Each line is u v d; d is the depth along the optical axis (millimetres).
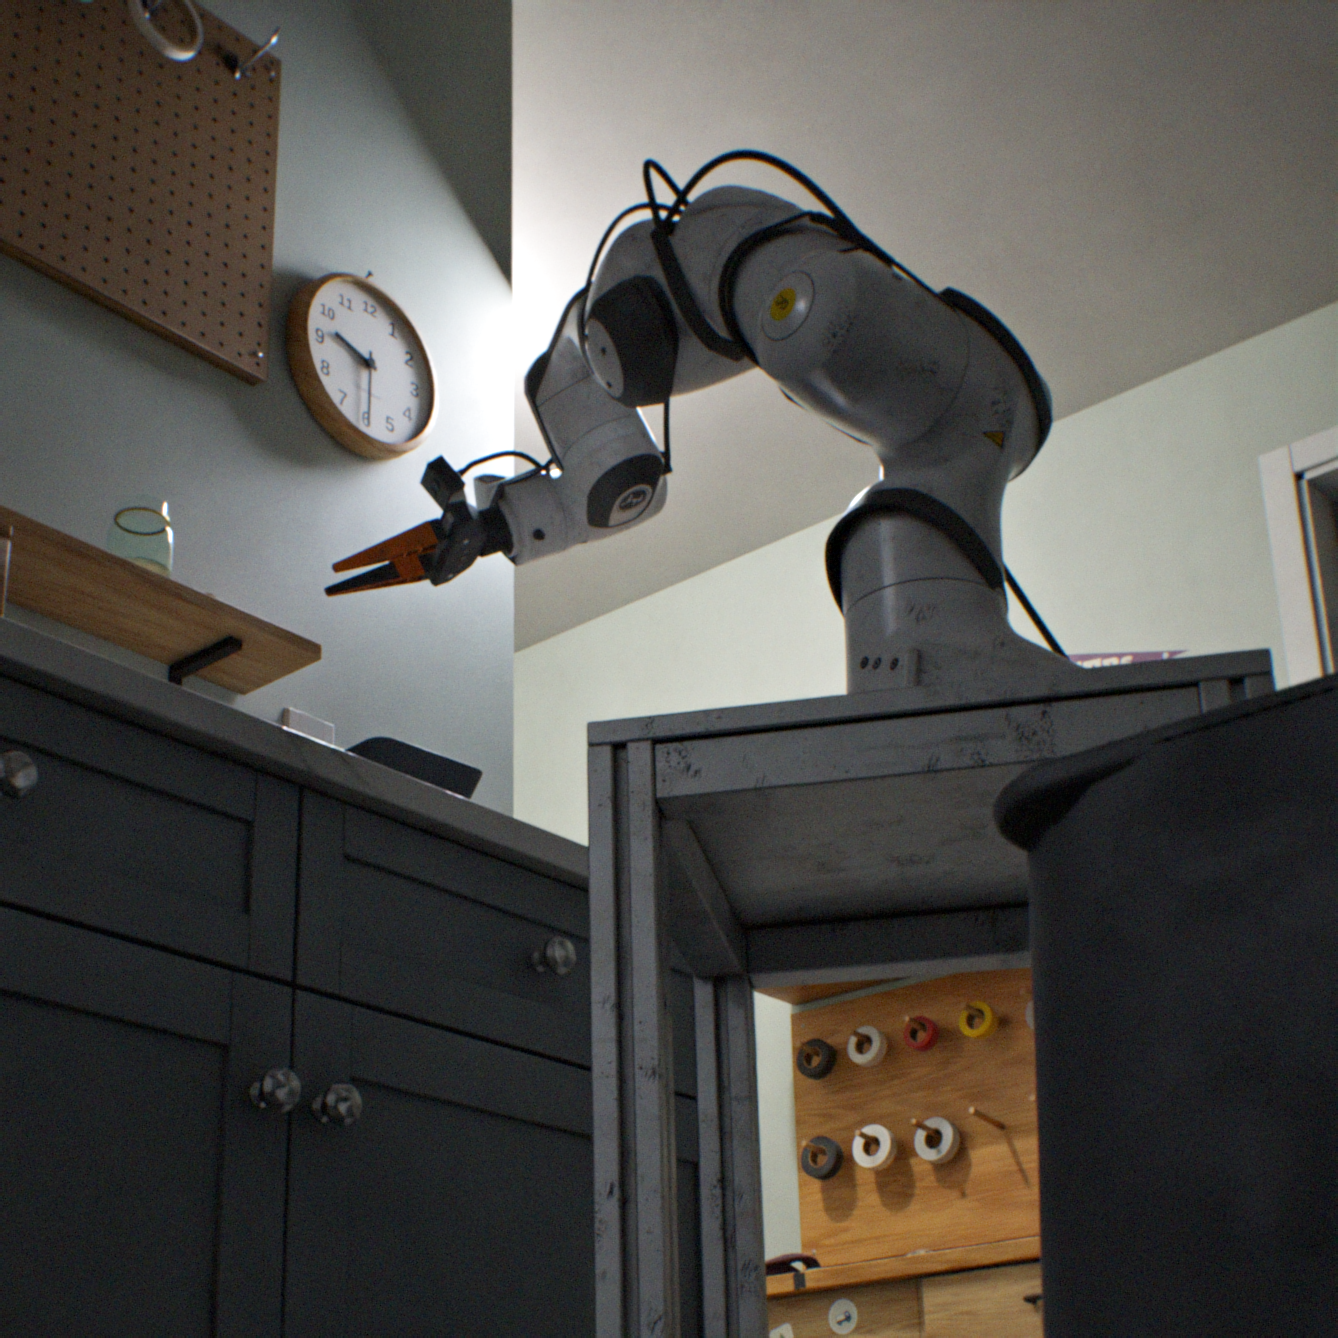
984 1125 3736
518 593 4675
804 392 1429
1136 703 1168
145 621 2028
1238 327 3747
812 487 4255
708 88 3165
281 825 1604
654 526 4399
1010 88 3169
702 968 1524
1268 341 3752
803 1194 3972
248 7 2454
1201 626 3705
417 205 2604
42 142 2131
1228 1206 374
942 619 1363
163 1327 1422
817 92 3174
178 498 2186
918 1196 3795
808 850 1406
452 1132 1673
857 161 3322
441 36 2726
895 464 1495
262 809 1594
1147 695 1168
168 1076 1475
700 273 1620
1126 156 3315
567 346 2054
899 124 3242
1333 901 375
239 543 2237
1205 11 3022
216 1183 1485
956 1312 3149
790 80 3150
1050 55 3103
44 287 2117
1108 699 1173
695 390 1764
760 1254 1493
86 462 2104
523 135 3260
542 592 4671
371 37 2615
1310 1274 361
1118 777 413
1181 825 400
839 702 1210
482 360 2629
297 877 1609
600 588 4655
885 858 1421
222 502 2233
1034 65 3123
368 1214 1585
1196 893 394
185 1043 1493
